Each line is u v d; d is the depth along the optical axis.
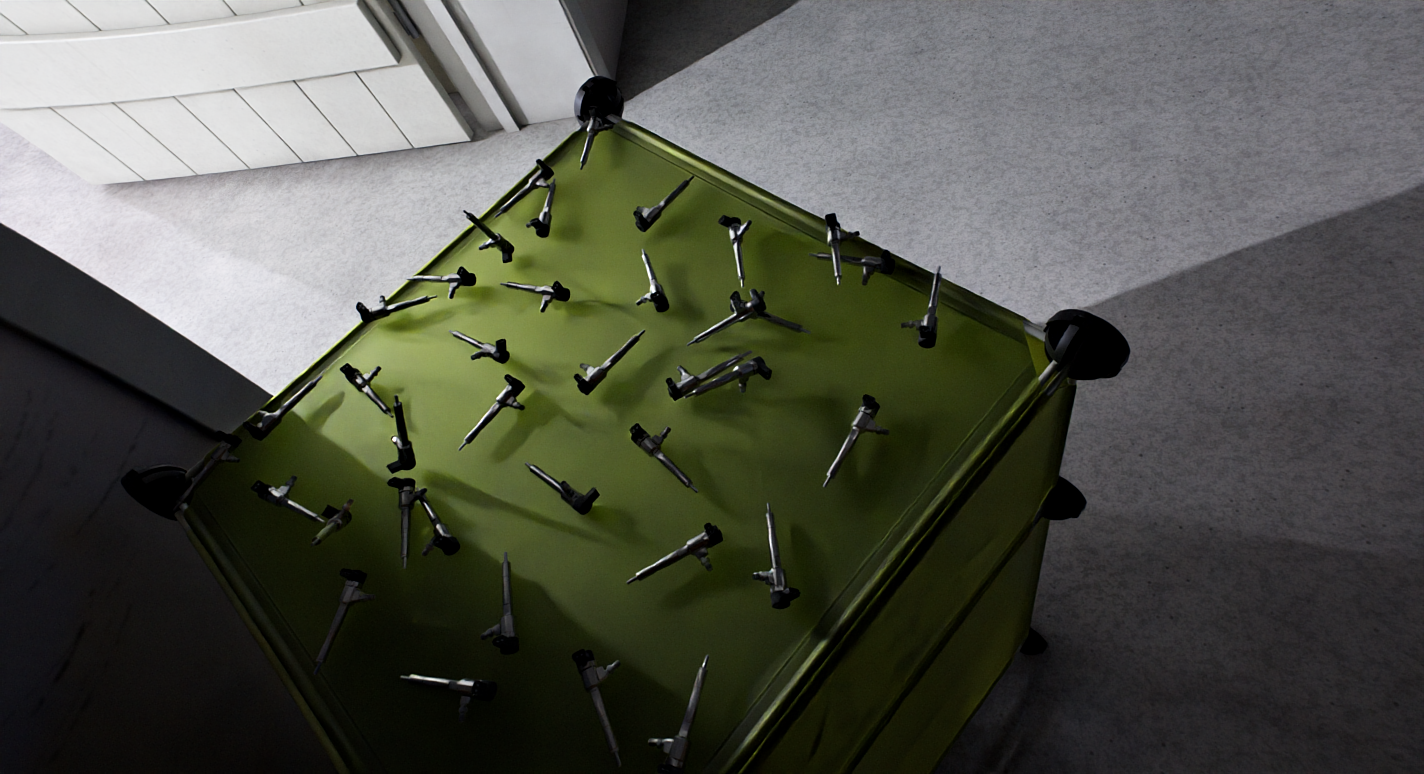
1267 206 1.058
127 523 0.558
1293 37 1.183
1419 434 0.883
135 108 1.564
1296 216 1.041
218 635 0.615
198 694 0.599
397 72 1.422
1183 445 0.930
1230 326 0.988
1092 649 0.848
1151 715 0.808
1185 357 0.982
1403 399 0.903
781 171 1.313
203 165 1.674
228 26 1.357
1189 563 0.867
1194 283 1.028
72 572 0.527
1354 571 0.832
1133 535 0.894
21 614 0.504
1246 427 0.924
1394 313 0.952
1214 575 0.856
